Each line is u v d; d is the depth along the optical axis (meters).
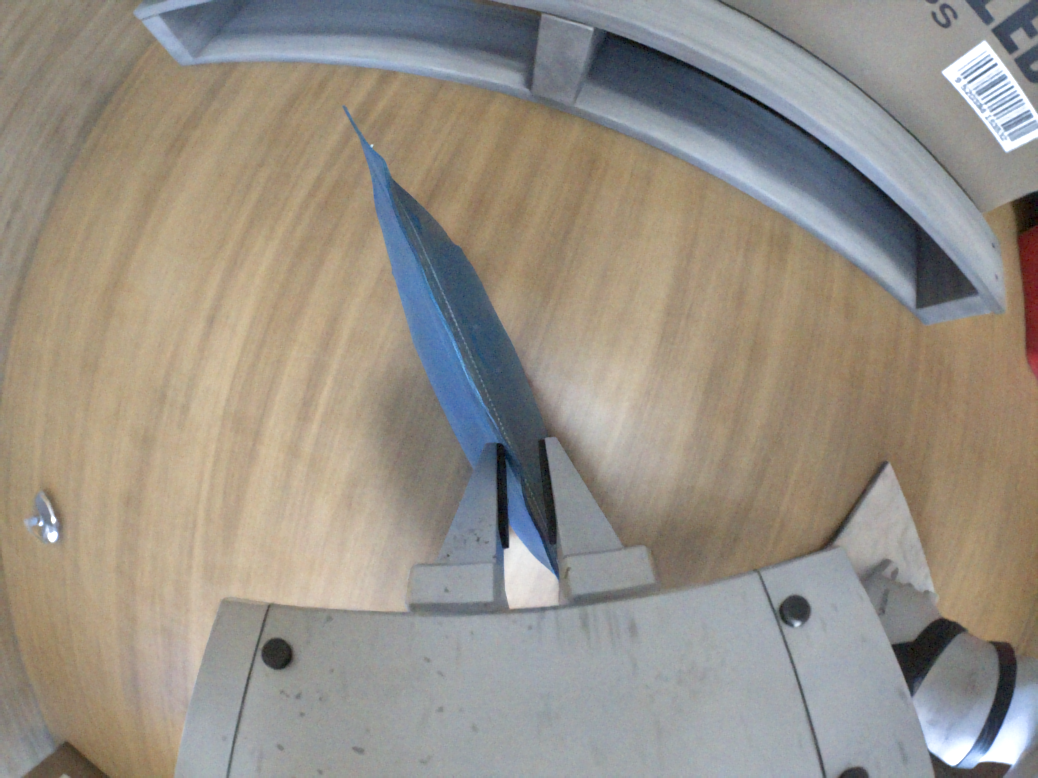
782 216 0.326
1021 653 0.322
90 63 0.221
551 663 0.056
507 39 0.303
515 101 0.317
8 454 0.279
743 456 0.318
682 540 0.315
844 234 0.313
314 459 0.304
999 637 0.346
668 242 0.320
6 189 0.191
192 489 0.297
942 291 0.274
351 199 0.309
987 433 0.340
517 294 0.313
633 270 0.318
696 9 0.194
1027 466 0.351
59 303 0.290
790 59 0.196
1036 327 0.322
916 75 0.144
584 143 0.319
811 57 0.198
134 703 0.281
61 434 0.288
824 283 0.327
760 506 0.318
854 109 0.198
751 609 0.057
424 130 0.313
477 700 0.051
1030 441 0.352
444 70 0.300
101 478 0.291
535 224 0.315
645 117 0.306
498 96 0.317
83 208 0.294
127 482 0.293
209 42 0.289
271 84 0.308
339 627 0.061
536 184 0.316
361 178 0.310
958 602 0.334
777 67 0.195
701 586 0.063
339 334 0.307
